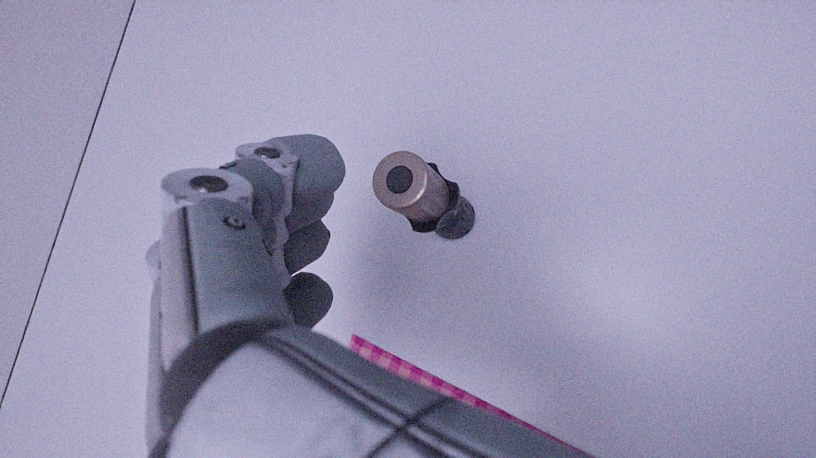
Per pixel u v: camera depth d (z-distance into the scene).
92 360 0.362
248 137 0.340
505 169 0.271
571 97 0.264
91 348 0.364
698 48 0.245
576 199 0.255
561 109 0.265
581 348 0.244
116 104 0.394
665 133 0.244
